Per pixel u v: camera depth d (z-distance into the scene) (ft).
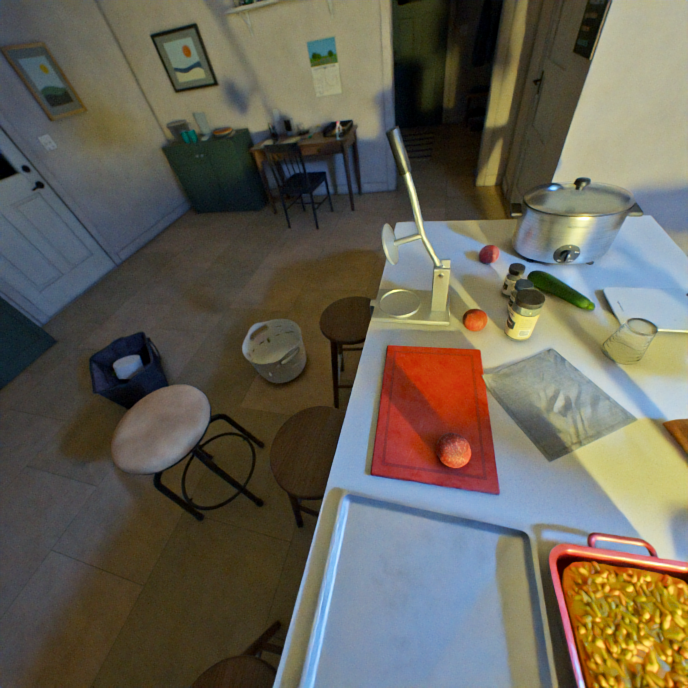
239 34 10.007
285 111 11.357
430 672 1.414
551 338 2.624
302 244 10.571
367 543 1.797
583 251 3.058
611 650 1.264
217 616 3.978
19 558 4.844
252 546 4.470
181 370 7.207
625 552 1.604
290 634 1.580
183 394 3.815
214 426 5.995
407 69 16.743
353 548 1.791
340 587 1.676
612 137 5.607
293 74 10.460
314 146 10.422
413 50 16.145
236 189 12.638
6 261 8.621
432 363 2.576
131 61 11.342
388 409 2.339
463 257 3.630
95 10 10.246
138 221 12.273
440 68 16.393
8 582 4.629
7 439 6.558
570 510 1.765
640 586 1.394
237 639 3.795
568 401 2.212
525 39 8.585
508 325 2.609
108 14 10.447
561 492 1.833
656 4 4.407
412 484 1.989
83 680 3.749
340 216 11.646
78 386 7.360
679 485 1.769
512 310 2.498
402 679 1.412
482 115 16.568
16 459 6.164
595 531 1.682
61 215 9.767
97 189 10.721
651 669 1.216
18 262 8.853
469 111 17.443
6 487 5.758
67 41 9.566
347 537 1.834
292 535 4.490
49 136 9.297
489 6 14.190
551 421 2.131
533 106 8.439
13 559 4.847
